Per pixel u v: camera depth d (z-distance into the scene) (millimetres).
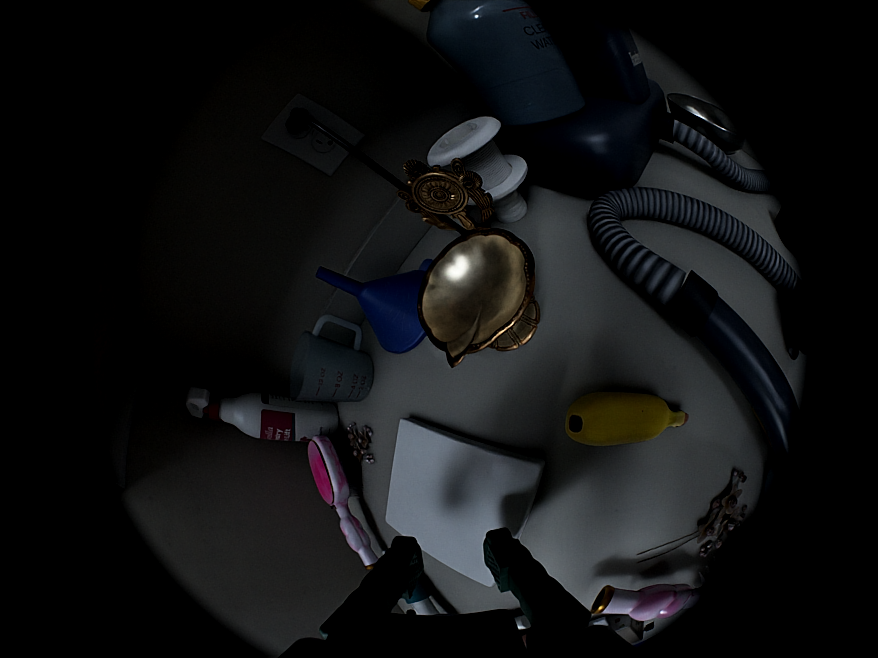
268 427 221
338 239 249
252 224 165
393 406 246
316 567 144
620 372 115
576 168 120
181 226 91
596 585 55
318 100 104
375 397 272
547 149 122
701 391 67
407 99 151
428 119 184
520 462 128
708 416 57
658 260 82
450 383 205
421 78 130
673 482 61
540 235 180
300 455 298
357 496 252
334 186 198
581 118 85
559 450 128
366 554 165
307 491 251
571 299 151
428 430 185
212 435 181
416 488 174
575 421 83
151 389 102
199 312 168
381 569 64
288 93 75
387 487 220
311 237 226
